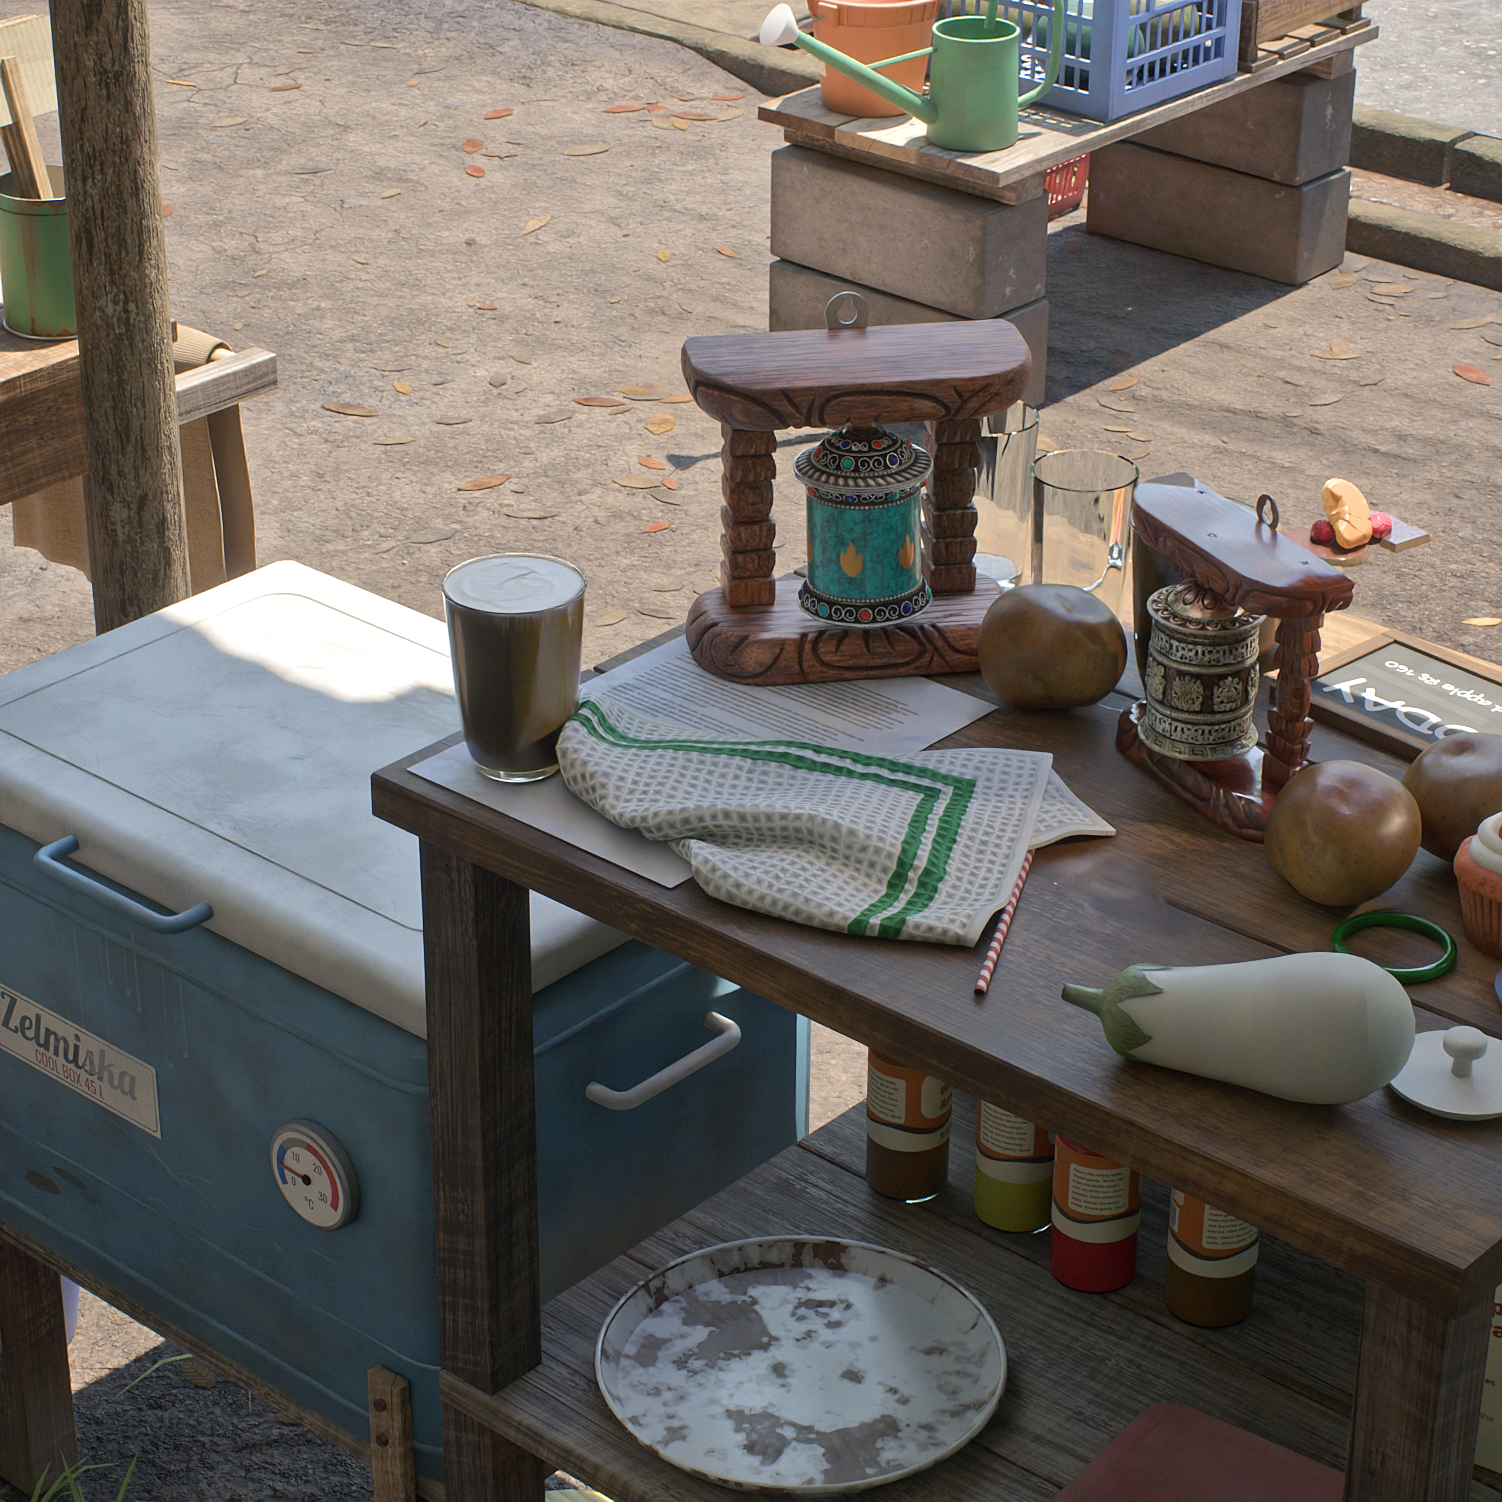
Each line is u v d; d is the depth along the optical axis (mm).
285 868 2409
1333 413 4954
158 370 3070
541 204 5723
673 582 4458
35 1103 2645
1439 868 2004
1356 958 1769
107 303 3027
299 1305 2498
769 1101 2589
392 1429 2449
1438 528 4610
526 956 2166
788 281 5026
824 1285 2381
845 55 4693
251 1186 2486
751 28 6392
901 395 2124
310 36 6546
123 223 2996
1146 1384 2294
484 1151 2195
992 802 2049
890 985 1892
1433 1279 1682
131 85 2950
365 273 5439
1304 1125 1775
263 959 2396
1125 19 4809
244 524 3428
